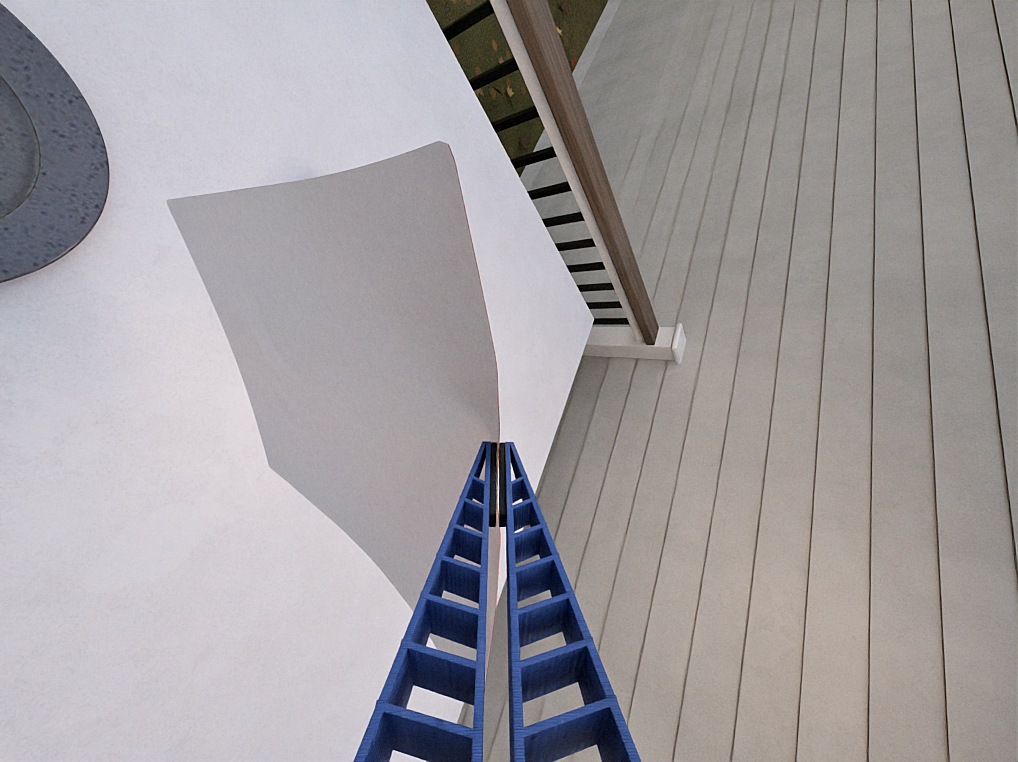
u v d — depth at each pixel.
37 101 0.335
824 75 1.986
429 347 0.140
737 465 1.286
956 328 1.183
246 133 0.473
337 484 0.252
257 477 0.515
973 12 1.733
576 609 0.079
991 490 0.980
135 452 0.416
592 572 1.338
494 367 0.108
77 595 0.390
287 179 0.514
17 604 0.359
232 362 0.481
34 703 0.372
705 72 2.519
